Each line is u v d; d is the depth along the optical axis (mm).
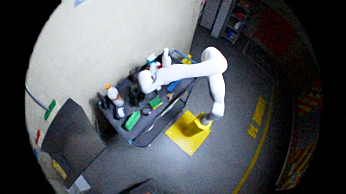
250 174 1266
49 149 465
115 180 1110
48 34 161
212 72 409
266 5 1636
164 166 1312
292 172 575
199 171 1310
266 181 1144
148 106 865
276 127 1712
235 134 1596
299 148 771
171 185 1190
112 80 1006
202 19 2934
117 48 797
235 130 1627
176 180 1231
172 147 1443
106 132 1415
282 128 1712
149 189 786
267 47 3058
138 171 1236
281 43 2329
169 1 776
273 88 2255
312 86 803
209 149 1466
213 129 1610
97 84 860
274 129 1686
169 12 911
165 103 891
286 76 2710
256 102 1938
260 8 1998
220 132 1596
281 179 688
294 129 1113
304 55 1307
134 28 778
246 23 3067
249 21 2887
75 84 630
